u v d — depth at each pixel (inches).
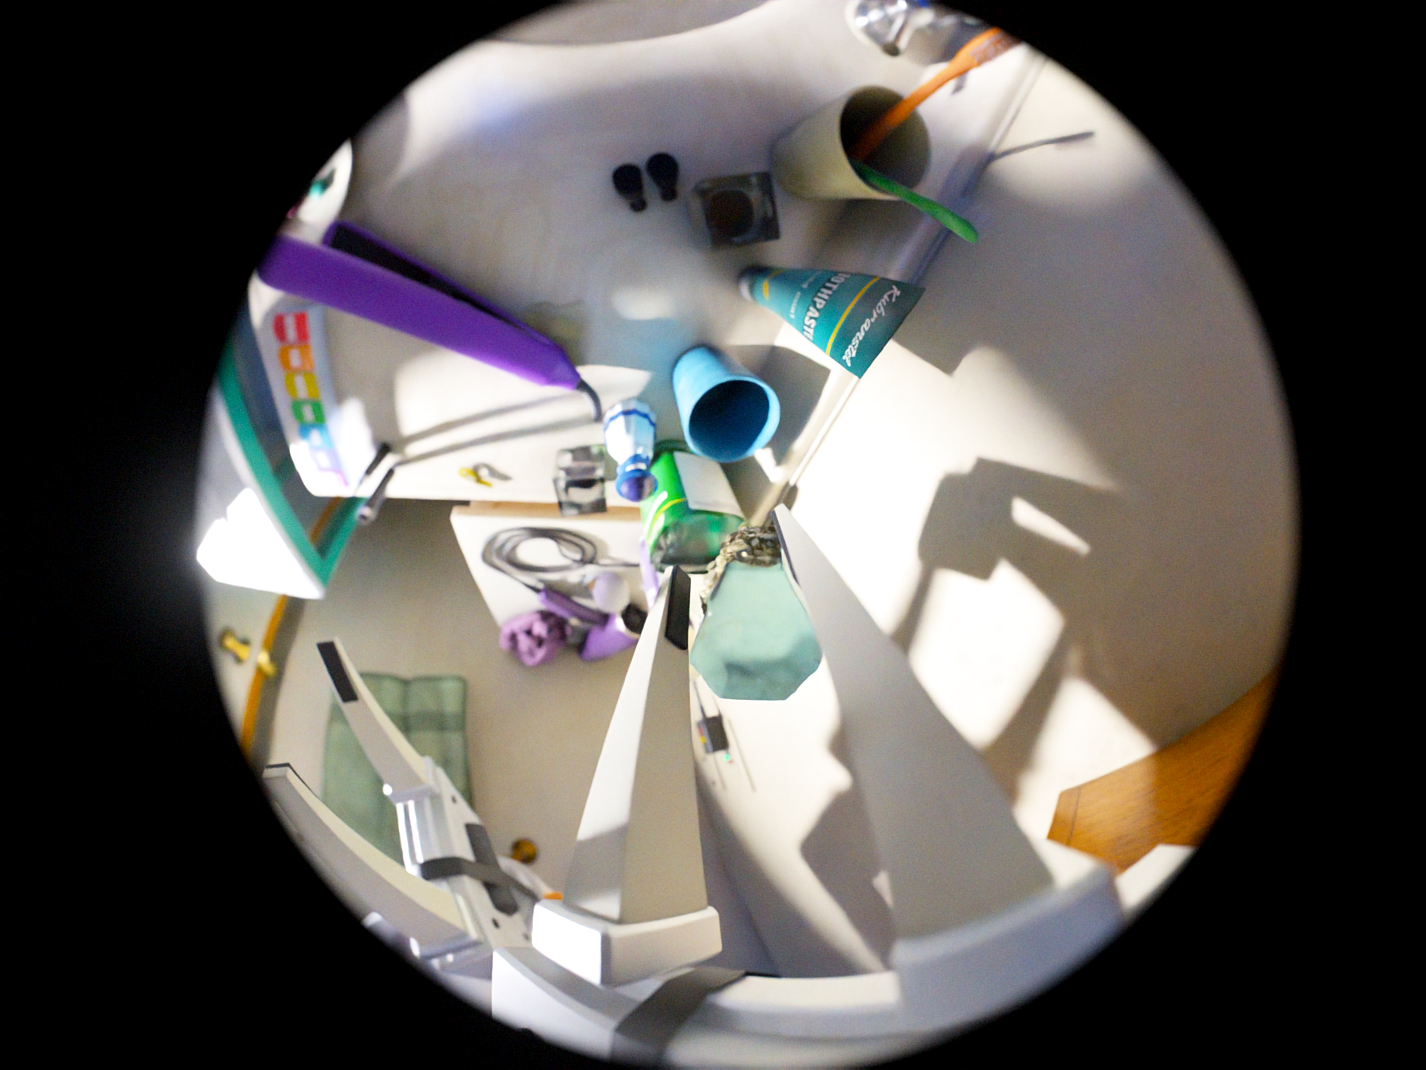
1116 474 2.92
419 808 2.36
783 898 9.18
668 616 3.42
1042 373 3.97
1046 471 4.15
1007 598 4.79
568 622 20.84
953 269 5.19
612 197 4.84
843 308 4.85
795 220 6.77
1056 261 2.96
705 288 7.91
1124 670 2.45
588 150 3.52
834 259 7.74
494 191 3.27
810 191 5.25
